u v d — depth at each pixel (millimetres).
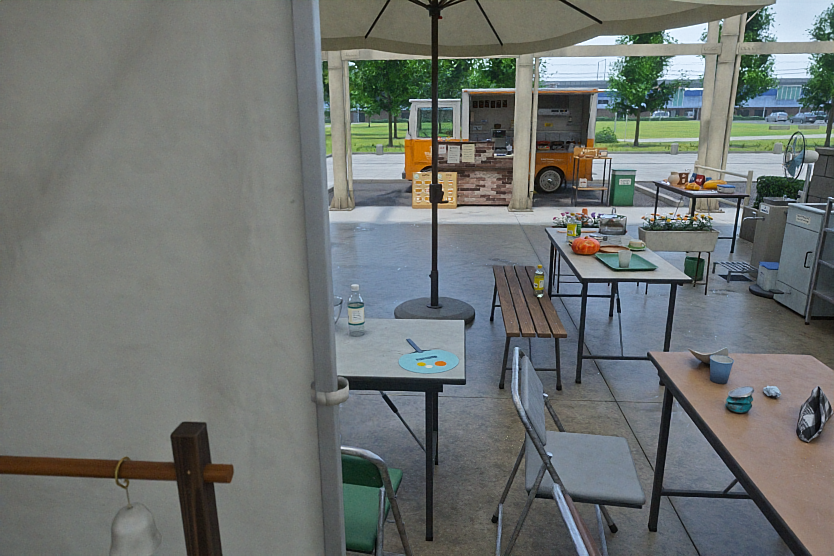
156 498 1031
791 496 1341
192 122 835
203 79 817
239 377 923
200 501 686
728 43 8910
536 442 1692
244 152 813
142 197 877
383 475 1470
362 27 5184
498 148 12055
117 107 836
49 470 697
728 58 8960
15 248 916
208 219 884
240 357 910
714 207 9625
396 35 5397
